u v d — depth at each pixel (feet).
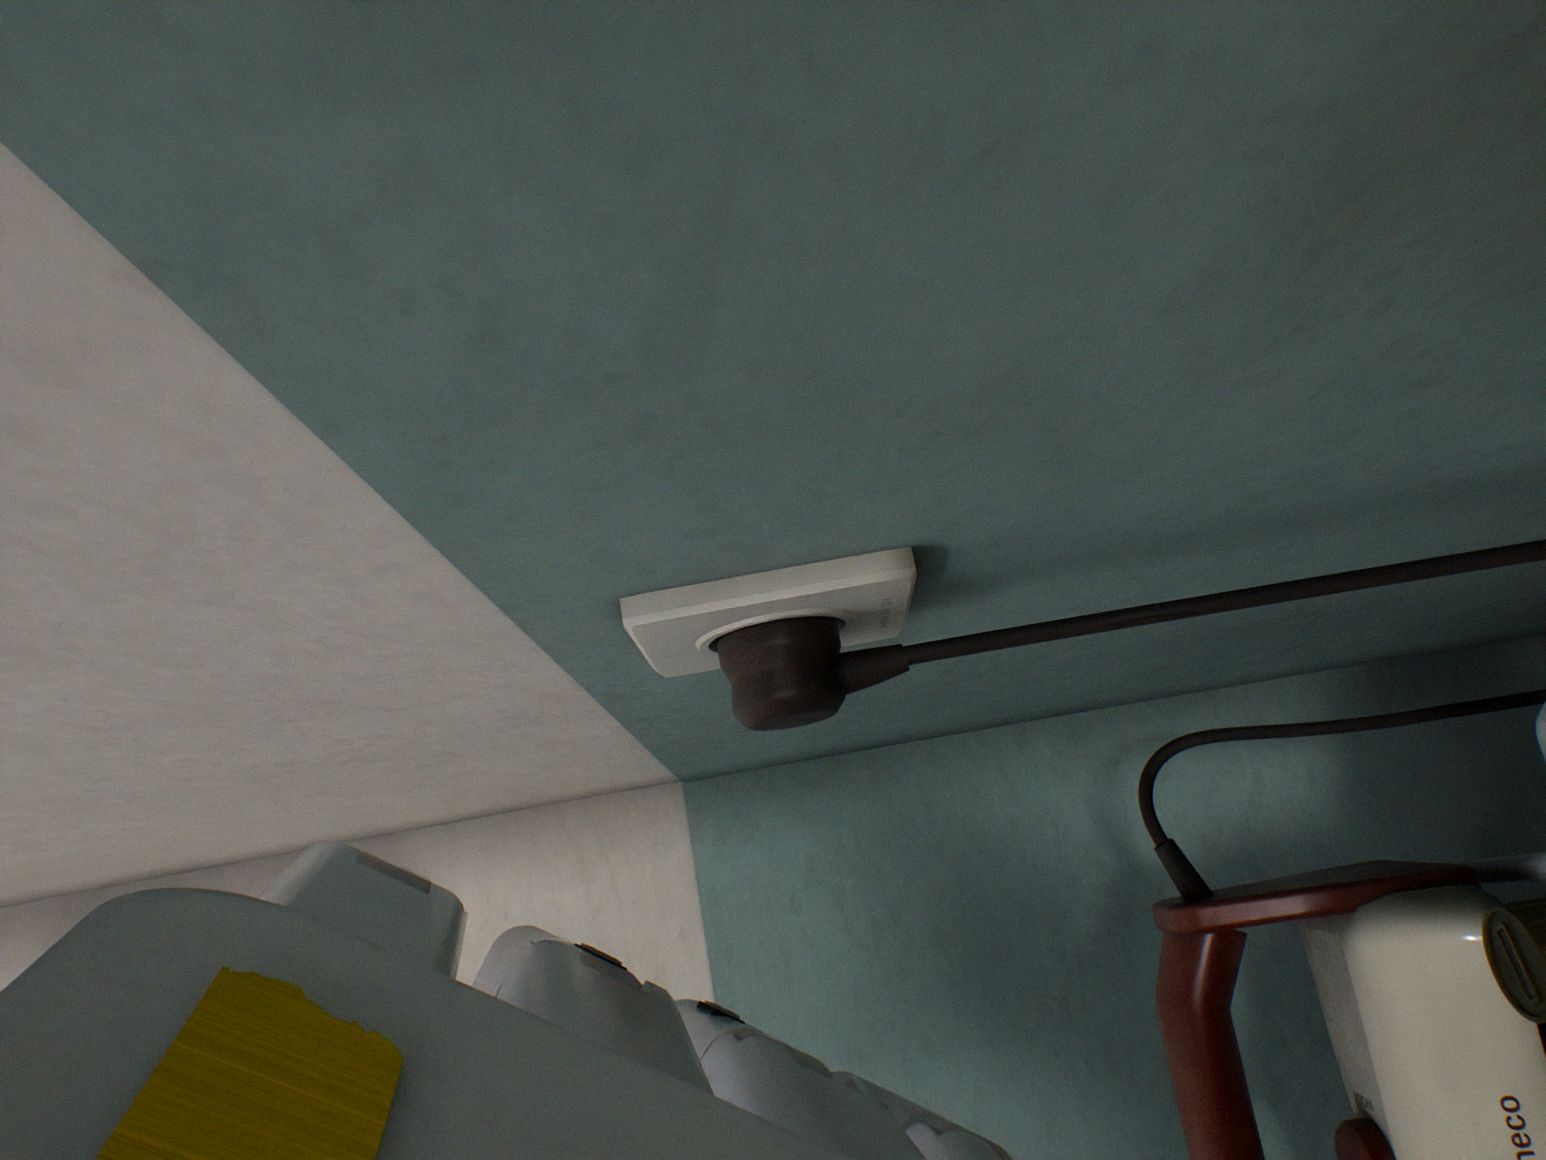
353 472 0.815
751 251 0.630
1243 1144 1.738
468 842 2.502
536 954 0.360
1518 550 1.291
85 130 0.475
